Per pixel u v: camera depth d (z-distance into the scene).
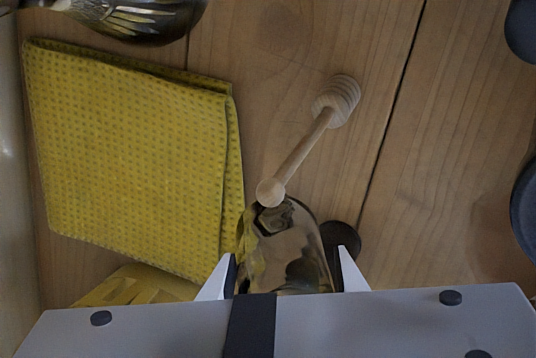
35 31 0.419
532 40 0.173
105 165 0.441
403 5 0.317
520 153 0.333
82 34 0.405
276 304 0.180
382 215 0.387
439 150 0.350
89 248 0.514
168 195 0.432
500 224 0.358
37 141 0.454
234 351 0.160
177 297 0.467
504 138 0.332
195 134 0.395
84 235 0.487
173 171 0.419
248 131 0.394
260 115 0.384
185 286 0.479
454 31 0.314
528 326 0.160
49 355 0.168
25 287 0.554
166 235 0.453
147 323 0.179
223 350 0.163
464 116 0.335
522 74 0.312
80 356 0.167
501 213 0.354
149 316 0.182
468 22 0.309
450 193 0.361
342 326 0.168
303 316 0.175
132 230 0.464
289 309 0.179
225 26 0.362
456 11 0.309
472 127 0.336
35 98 0.433
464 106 0.332
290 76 0.363
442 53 0.322
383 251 0.400
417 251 0.390
